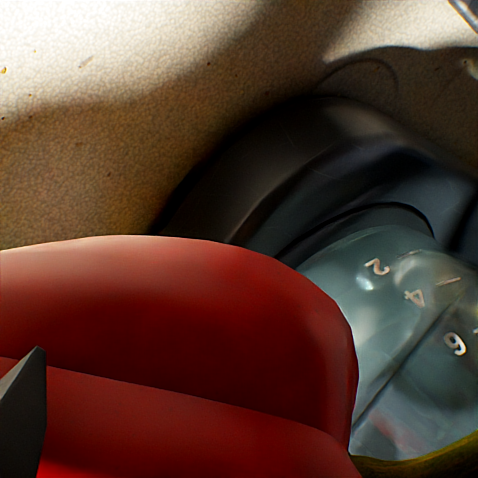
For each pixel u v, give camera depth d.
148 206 0.424
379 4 0.435
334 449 0.138
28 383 0.126
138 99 0.385
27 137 0.364
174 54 0.382
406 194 0.451
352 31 0.435
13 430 0.117
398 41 0.457
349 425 0.147
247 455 0.129
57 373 0.142
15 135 0.360
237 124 0.426
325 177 0.408
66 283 0.150
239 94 0.416
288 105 0.427
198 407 0.137
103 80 0.369
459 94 0.511
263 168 0.406
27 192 0.380
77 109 0.370
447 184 0.467
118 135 0.390
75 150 0.381
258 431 0.134
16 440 0.116
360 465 0.160
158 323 0.143
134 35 0.366
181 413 0.136
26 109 0.357
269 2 0.396
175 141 0.410
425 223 0.471
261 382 0.139
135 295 0.146
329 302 0.156
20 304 0.149
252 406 0.138
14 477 0.110
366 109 0.440
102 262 0.152
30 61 0.346
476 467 0.160
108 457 0.131
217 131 0.421
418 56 0.472
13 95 0.350
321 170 0.405
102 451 0.131
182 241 0.158
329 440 0.139
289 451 0.132
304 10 0.410
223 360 0.140
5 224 0.383
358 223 0.437
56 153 0.377
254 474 0.128
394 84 0.474
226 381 0.139
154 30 0.370
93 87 0.369
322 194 0.414
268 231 0.407
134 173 0.407
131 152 0.399
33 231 0.393
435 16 0.462
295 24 0.411
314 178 0.404
